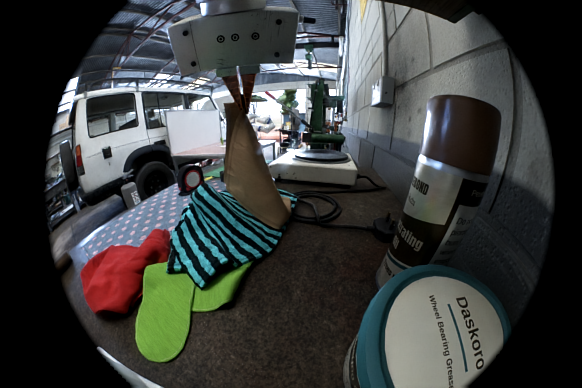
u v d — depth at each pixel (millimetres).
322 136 1308
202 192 215
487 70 70
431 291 70
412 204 113
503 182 82
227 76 160
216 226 222
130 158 1327
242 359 87
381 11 311
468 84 112
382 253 205
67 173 616
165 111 1649
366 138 814
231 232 210
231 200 279
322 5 1713
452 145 73
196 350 84
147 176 1670
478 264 100
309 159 439
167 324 96
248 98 213
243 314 128
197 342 92
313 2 1659
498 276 67
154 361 56
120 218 239
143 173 1580
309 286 163
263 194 244
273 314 131
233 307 133
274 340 107
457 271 76
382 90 402
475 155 63
